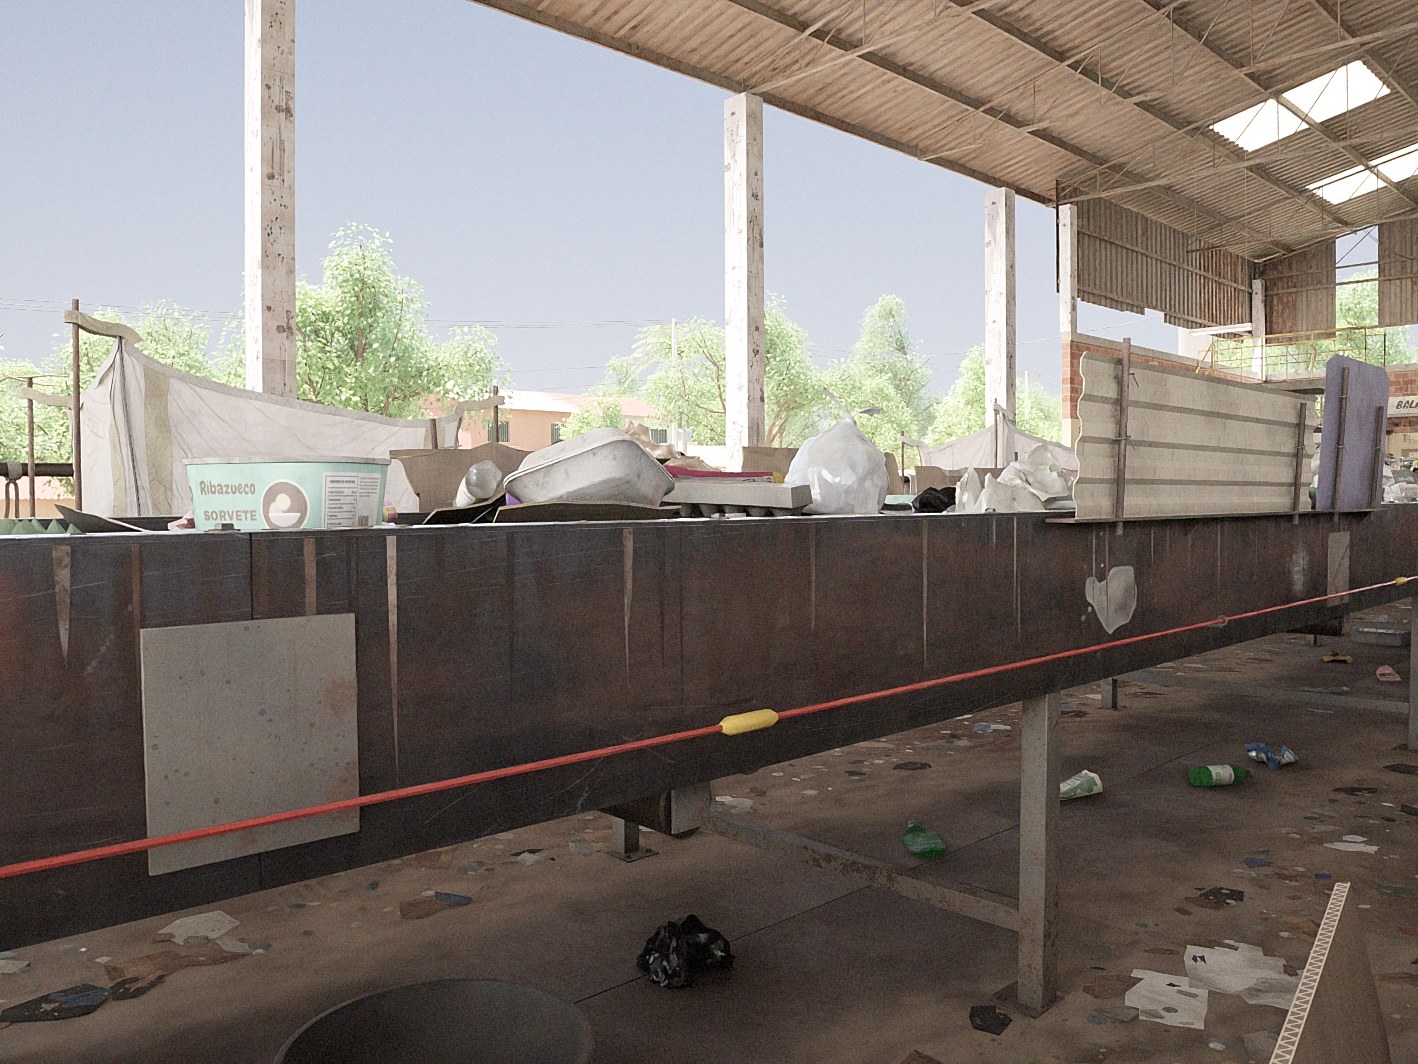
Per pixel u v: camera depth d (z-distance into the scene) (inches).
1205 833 110.28
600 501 55.47
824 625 55.22
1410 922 85.59
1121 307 911.45
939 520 62.04
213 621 34.40
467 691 40.94
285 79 420.88
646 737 47.15
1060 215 828.53
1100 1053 66.51
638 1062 66.23
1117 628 77.81
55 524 38.01
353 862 37.85
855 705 57.10
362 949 83.12
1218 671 212.16
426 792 37.69
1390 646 244.18
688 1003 74.19
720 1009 73.27
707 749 49.70
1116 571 77.50
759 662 51.97
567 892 95.61
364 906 92.10
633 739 46.64
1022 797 72.70
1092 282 875.88
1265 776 132.33
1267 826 112.15
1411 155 887.77
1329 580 111.03
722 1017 72.11
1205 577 88.72
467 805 41.03
